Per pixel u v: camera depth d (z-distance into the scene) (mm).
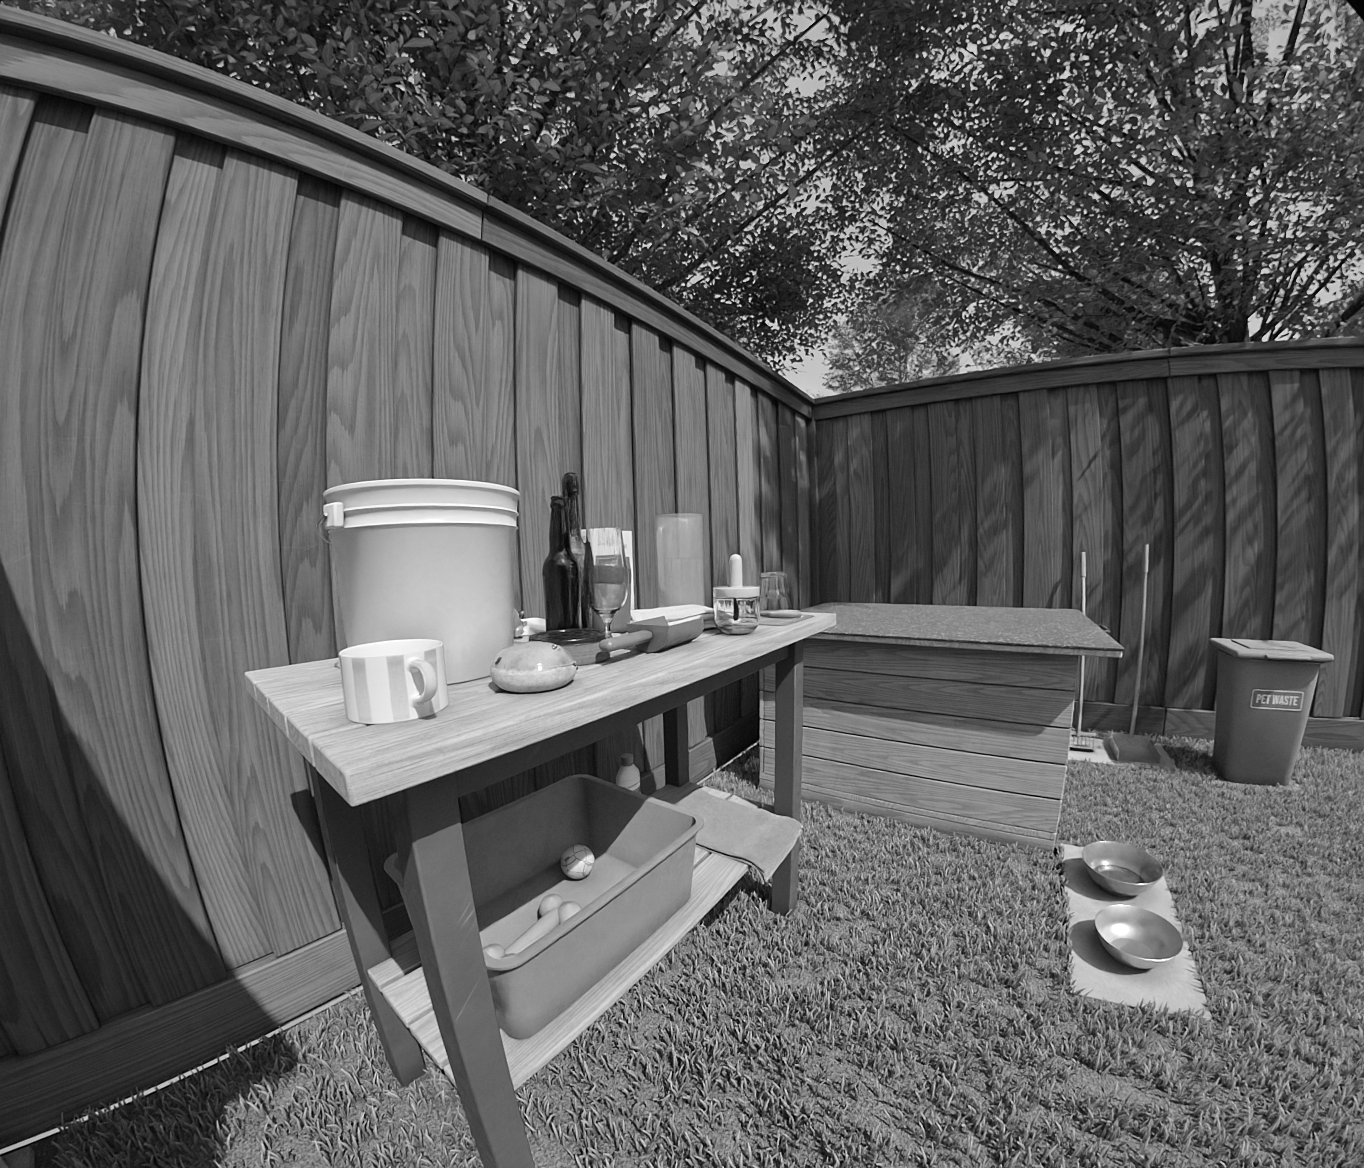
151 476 615
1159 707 1861
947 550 2434
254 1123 501
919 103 2671
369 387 893
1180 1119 438
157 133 509
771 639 810
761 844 967
